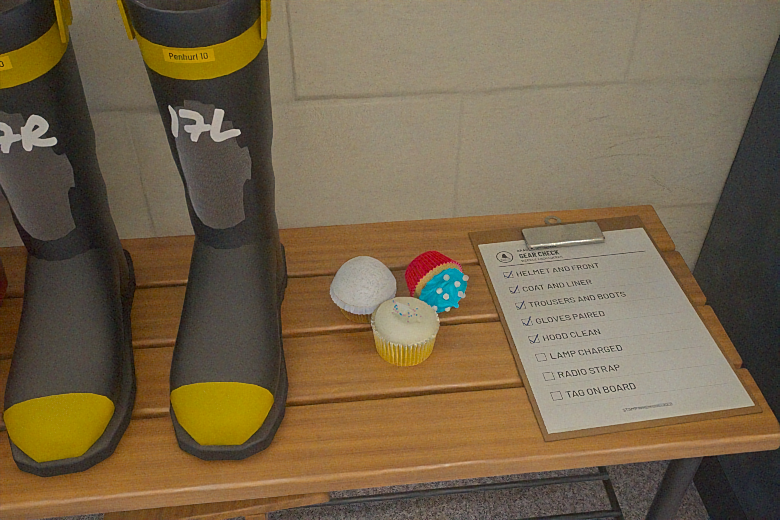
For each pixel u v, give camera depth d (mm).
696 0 882
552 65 918
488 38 886
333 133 950
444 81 917
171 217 1009
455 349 831
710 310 876
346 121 940
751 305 1020
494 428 754
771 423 760
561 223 986
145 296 889
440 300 840
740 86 967
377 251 950
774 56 930
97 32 832
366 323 859
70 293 756
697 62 937
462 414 767
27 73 635
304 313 870
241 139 705
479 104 944
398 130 957
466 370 809
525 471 742
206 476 713
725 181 1070
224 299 760
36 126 670
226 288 765
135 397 782
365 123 945
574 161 1019
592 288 895
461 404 776
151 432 750
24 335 740
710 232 1116
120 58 854
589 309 870
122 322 787
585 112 969
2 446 737
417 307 810
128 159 943
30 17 614
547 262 928
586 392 782
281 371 776
